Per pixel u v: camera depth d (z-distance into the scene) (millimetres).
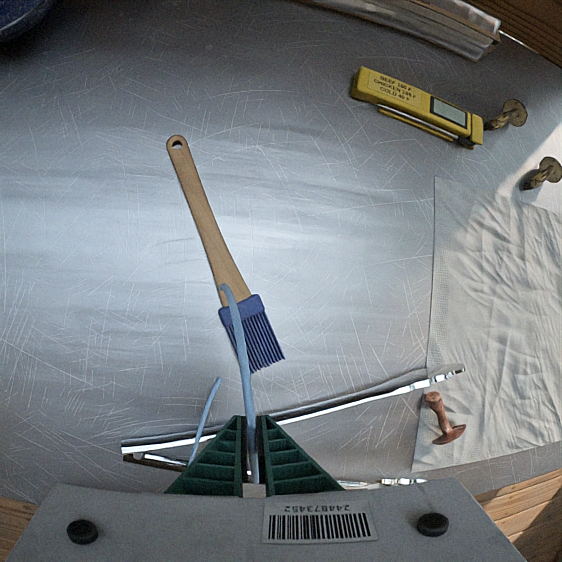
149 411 313
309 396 347
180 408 320
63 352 297
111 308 308
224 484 104
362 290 361
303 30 354
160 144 320
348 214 359
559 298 428
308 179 351
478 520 62
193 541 59
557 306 427
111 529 59
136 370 312
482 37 349
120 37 309
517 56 433
